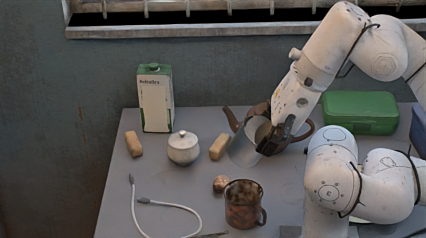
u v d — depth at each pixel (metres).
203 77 1.895
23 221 2.221
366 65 0.995
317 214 1.225
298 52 1.047
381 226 1.423
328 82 1.048
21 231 2.248
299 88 1.046
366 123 1.690
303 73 1.041
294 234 1.388
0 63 1.872
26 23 1.800
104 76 1.895
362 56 0.990
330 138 1.155
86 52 1.850
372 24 0.984
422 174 1.143
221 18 1.826
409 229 1.413
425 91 1.070
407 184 1.096
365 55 0.986
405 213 1.091
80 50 1.847
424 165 1.155
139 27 1.788
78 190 2.141
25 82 1.908
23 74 1.893
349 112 1.696
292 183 1.562
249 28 1.779
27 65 1.876
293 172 1.599
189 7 1.818
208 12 1.865
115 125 1.993
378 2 1.867
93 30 1.786
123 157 1.674
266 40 1.826
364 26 0.959
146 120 1.746
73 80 1.903
